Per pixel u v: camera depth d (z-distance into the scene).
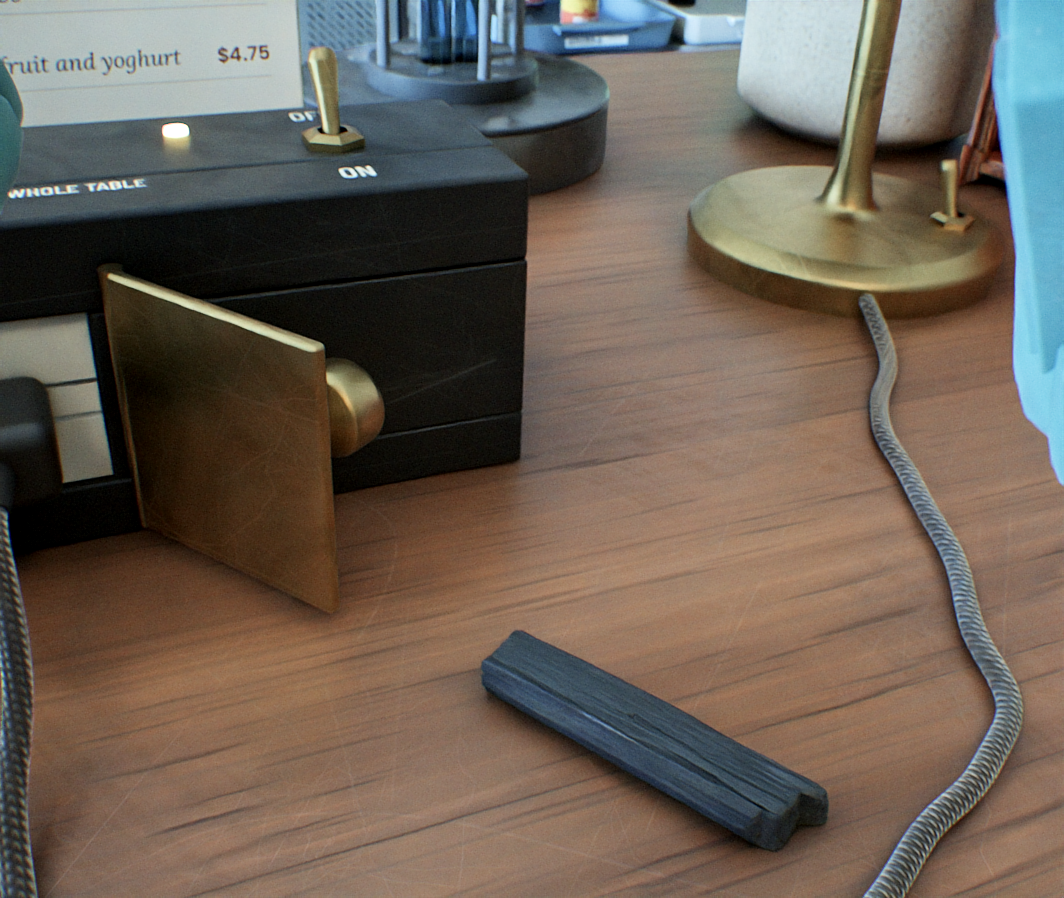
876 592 0.331
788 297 0.484
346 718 0.281
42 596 0.313
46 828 0.250
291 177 0.319
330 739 0.275
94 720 0.277
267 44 0.408
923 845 0.251
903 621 0.321
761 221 0.509
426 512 0.353
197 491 0.309
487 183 0.328
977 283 0.490
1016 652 0.313
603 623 0.314
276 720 0.279
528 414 0.404
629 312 0.476
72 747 0.269
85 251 0.294
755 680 0.299
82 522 0.330
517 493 0.364
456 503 0.358
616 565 0.336
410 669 0.296
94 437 0.322
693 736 0.267
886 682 0.300
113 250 0.297
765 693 0.295
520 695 0.279
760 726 0.285
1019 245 0.079
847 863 0.253
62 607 0.309
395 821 0.256
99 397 0.317
